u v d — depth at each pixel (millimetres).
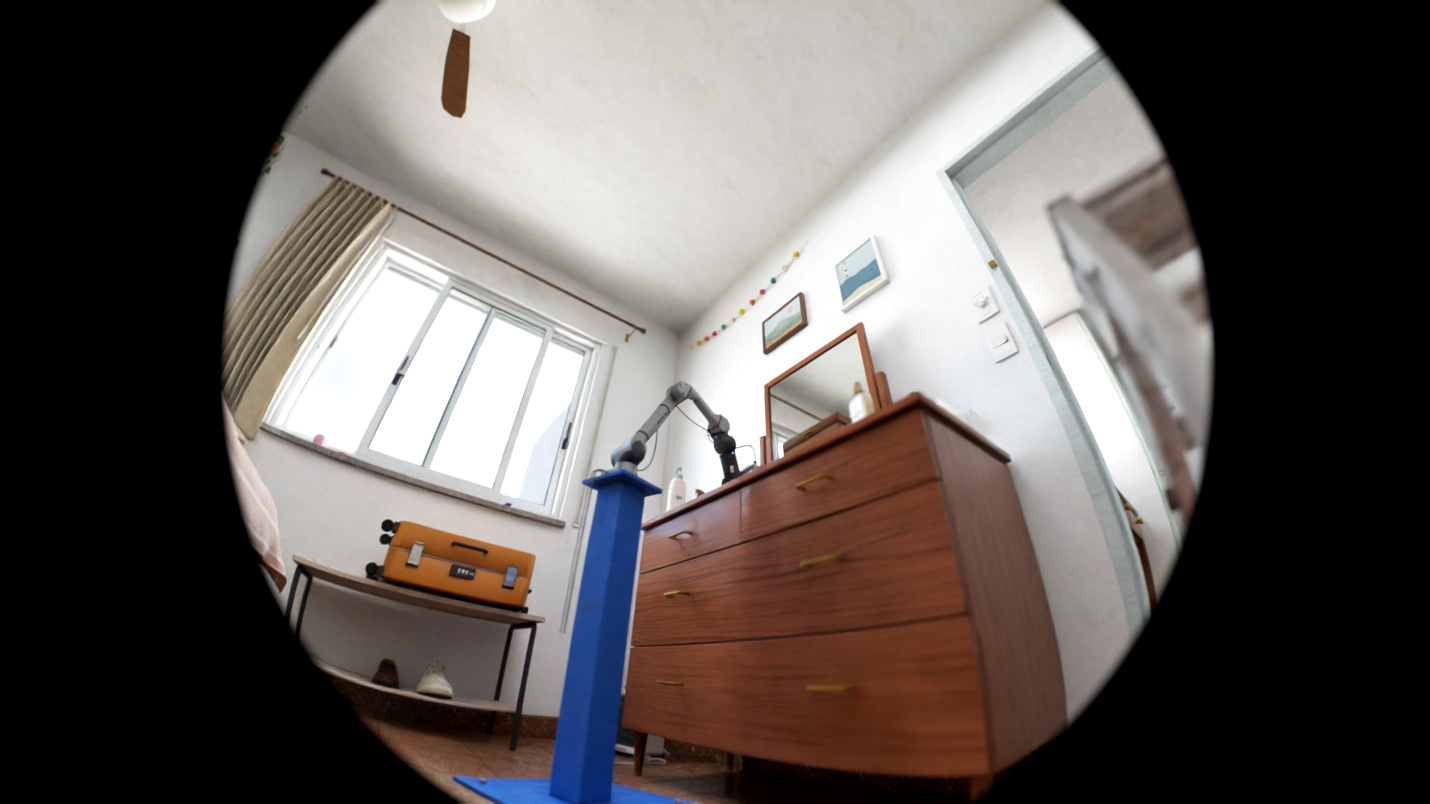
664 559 1447
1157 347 300
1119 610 767
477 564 1473
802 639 887
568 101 2051
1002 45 1682
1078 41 1328
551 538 2117
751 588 1070
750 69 1920
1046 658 766
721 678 1022
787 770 1226
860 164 2264
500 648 1746
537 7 1708
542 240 2738
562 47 1849
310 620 1339
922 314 1558
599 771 839
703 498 1371
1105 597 806
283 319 1586
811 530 991
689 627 1200
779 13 1726
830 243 2212
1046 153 1630
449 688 1307
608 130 2171
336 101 1956
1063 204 481
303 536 1464
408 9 1645
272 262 1644
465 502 1943
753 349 2421
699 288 3024
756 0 1689
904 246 1765
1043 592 893
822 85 1960
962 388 1318
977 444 1013
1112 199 452
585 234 2695
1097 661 755
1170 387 306
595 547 1132
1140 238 499
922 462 832
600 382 2738
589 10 1727
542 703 1736
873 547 845
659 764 1371
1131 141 1513
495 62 1890
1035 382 1135
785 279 2434
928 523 772
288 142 2035
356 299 2085
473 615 1621
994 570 776
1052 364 1149
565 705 918
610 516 1162
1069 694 769
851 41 1797
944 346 1430
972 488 876
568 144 2232
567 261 2871
